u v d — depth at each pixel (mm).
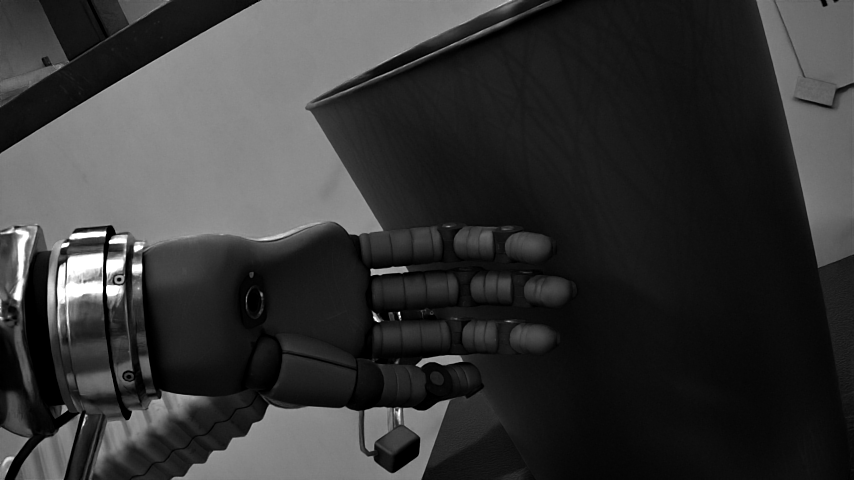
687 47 325
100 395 267
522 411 429
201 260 283
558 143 338
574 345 381
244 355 292
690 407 380
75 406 274
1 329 252
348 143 414
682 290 358
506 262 327
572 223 352
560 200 349
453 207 377
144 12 6206
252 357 296
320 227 320
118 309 265
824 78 694
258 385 299
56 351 262
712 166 343
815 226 740
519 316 389
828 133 712
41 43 5952
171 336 278
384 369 323
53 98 868
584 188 344
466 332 340
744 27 343
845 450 441
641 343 370
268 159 821
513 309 389
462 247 333
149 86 821
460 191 369
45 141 863
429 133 362
